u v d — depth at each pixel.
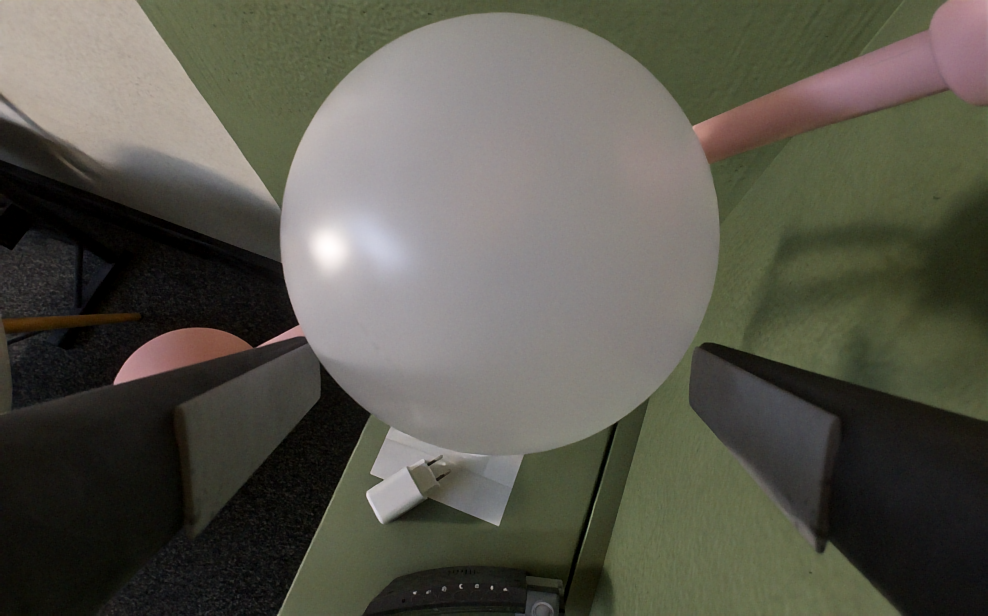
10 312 1.437
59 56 0.792
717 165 0.507
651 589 0.397
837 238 0.302
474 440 0.078
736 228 0.519
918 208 0.236
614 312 0.066
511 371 0.067
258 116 0.738
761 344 0.356
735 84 0.422
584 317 0.065
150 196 1.253
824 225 0.325
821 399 0.063
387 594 0.474
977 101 0.080
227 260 1.415
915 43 0.085
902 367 0.209
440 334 0.065
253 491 1.287
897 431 0.052
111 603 1.199
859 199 0.293
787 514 0.064
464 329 0.064
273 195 0.973
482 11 0.447
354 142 0.067
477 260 0.062
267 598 1.207
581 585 0.559
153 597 1.204
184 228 1.383
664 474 0.466
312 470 1.306
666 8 0.387
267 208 1.044
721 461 0.353
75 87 0.868
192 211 1.239
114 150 1.064
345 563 0.564
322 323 0.074
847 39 0.360
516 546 0.571
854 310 0.258
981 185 0.202
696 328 0.082
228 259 1.406
